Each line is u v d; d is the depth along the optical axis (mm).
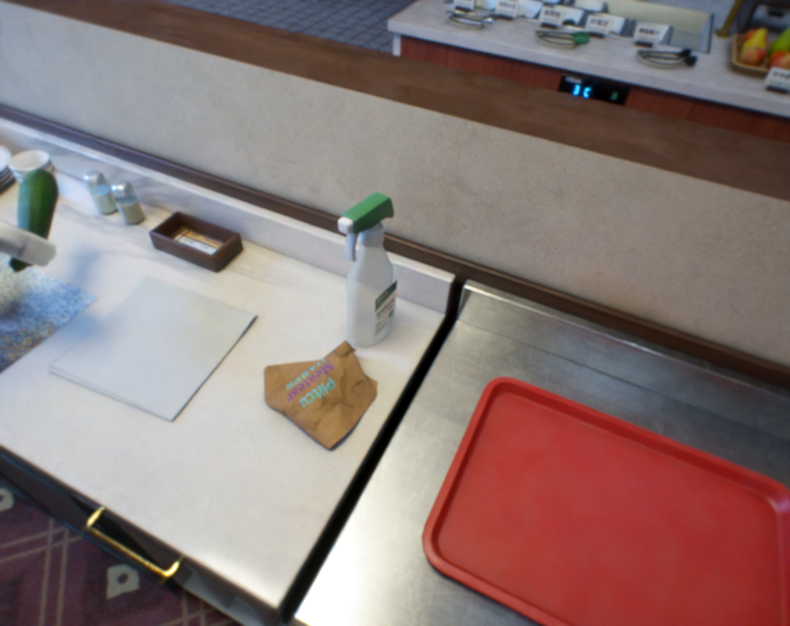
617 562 591
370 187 783
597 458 682
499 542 601
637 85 1740
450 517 619
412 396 961
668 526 623
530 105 676
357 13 4722
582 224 666
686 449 677
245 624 1223
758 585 581
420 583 571
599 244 675
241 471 652
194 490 632
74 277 881
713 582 581
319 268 924
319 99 717
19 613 1319
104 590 1364
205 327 811
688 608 561
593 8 2319
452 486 632
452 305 879
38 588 1360
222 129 841
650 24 2121
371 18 4643
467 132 651
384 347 803
